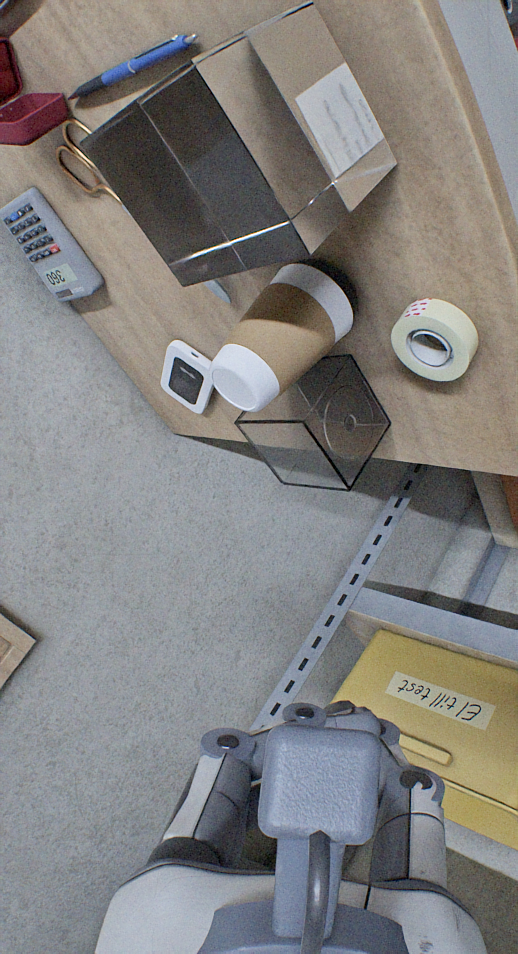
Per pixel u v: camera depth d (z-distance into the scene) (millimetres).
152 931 103
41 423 638
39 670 669
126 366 685
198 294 496
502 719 646
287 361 364
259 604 933
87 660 717
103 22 309
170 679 820
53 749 692
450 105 252
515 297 323
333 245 372
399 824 157
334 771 81
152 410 743
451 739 661
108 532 719
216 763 168
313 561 1016
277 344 359
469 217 299
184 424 722
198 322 531
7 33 350
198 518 821
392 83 259
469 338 354
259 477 896
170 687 821
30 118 362
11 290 588
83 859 739
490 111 303
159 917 105
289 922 94
